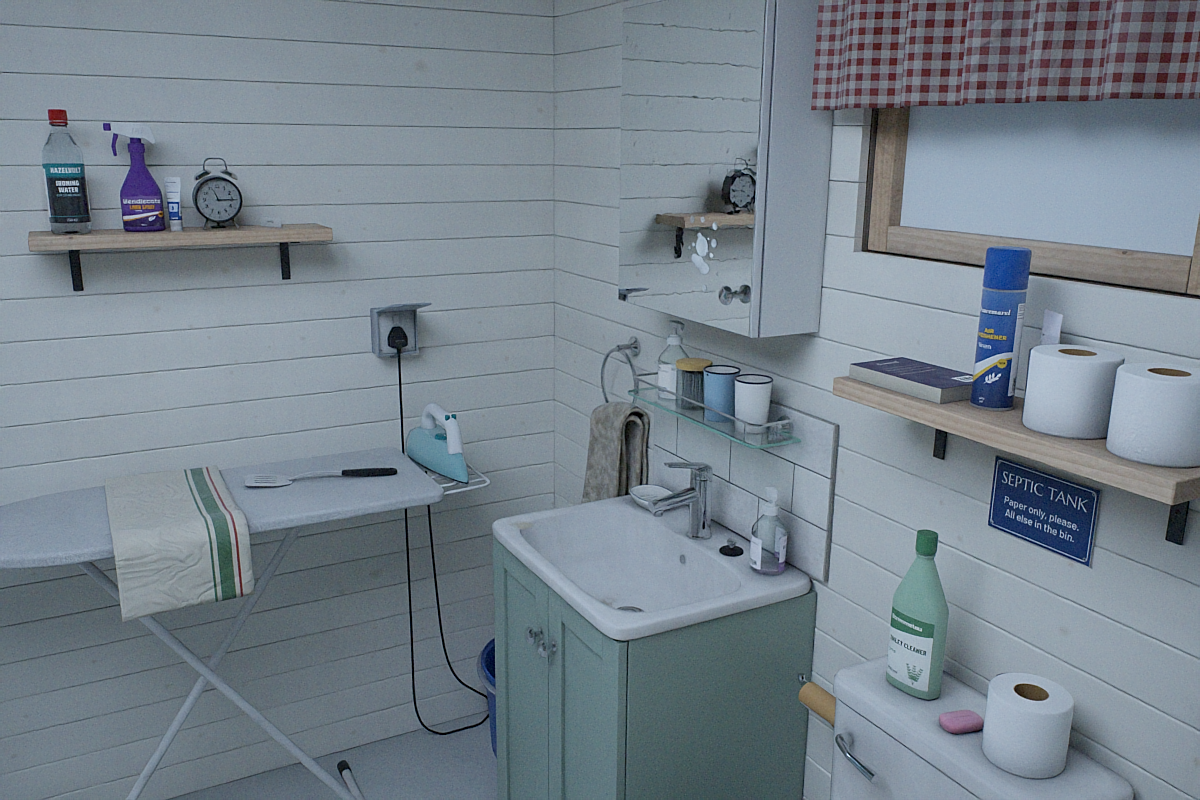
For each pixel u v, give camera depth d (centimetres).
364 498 212.3
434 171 247.2
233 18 217.8
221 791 254.2
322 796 252.7
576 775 189.3
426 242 250.3
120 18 207.6
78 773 238.6
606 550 221.2
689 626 172.4
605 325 247.3
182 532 191.4
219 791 254.2
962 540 153.7
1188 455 109.7
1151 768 129.8
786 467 187.7
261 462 242.9
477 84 247.4
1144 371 113.0
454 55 243.0
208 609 244.8
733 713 182.4
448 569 274.5
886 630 170.8
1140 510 127.1
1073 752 136.5
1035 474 139.8
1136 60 114.5
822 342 177.0
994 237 145.9
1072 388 119.3
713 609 173.4
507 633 213.1
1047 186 140.1
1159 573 125.8
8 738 229.2
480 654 274.6
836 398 175.4
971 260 149.8
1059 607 139.5
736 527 204.4
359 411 251.9
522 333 269.0
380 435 256.1
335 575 258.9
